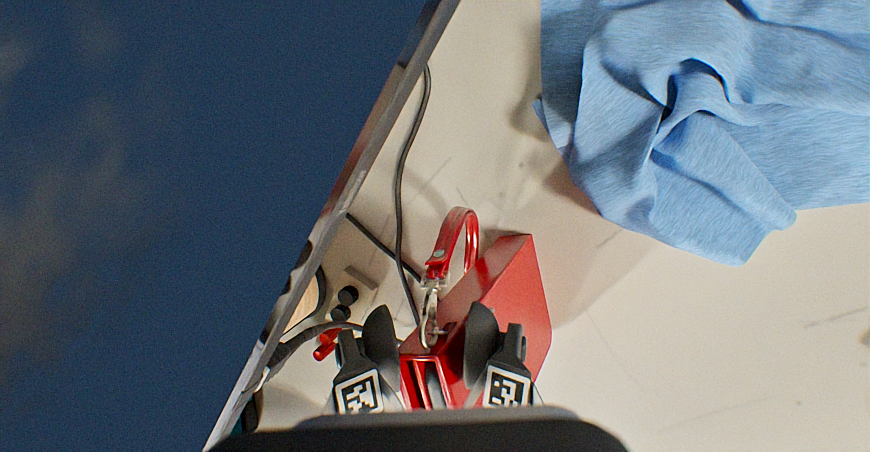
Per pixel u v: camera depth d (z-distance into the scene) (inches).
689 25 10.13
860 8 9.28
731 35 10.00
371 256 16.78
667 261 12.77
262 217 5.04
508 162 13.77
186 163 3.51
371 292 16.69
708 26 10.04
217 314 5.69
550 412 2.46
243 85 3.48
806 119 10.63
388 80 5.42
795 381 12.35
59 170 2.69
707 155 10.96
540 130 13.14
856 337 11.53
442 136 14.37
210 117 3.41
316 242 6.94
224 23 2.97
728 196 11.47
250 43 3.26
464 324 9.78
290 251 6.30
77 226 3.06
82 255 3.26
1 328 3.06
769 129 10.96
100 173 2.93
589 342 14.37
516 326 8.94
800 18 9.81
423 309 9.03
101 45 2.42
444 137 14.35
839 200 10.82
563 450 1.97
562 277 14.12
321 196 5.97
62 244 3.05
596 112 11.34
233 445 2.10
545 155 13.28
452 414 2.47
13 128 2.34
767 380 12.62
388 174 15.52
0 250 2.72
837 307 11.50
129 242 3.56
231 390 8.18
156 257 3.96
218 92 3.31
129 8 2.41
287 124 4.29
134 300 4.10
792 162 10.96
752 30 10.55
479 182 14.32
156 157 3.23
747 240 11.62
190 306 5.00
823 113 10.48
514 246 13.38
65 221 2.95
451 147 14.36
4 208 2.57
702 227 11.69
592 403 14.93
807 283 11.60
